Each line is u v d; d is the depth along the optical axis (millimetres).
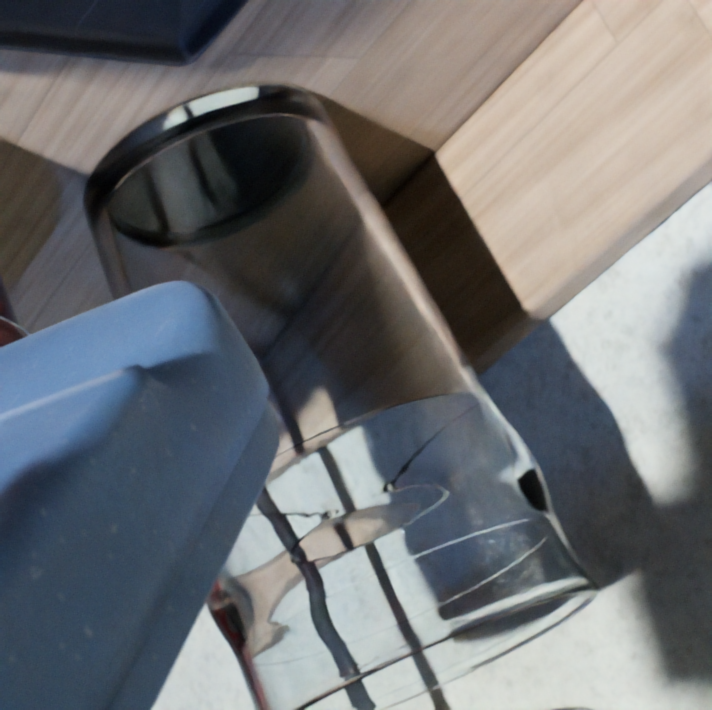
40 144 343
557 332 429
